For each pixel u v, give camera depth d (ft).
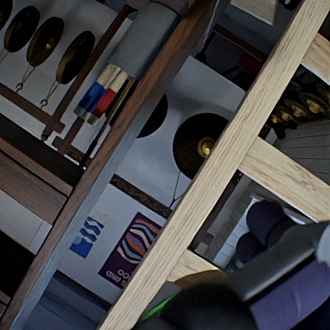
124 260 10.387
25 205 1.962
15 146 1.969
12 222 10.348
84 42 9.394
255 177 1.577
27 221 10.348
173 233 1.553
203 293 0.277
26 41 9.755
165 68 1.947
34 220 10.348
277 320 0.276
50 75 10.225
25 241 10.366
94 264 10.391
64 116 10.263
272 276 0.290
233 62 12.512
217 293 0.276
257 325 0.270
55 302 10.356
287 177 1.578
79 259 10.383
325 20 6.595
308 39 1.530
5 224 10.349
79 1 10.161
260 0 5.202
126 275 10.401
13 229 10.354
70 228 2.100
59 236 1.968
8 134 2.140
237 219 9.350
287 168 1.577
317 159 6.582
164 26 2.815
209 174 1.547
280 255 0.306
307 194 1.580
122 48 2.853
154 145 10.297
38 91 10.238
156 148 10.299
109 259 10.385
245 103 1.538
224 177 1.547
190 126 9.008
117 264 10.390
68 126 10.272
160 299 10.429
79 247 10.372
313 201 1.582
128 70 2.819
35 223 10.351
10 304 1.980
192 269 1.588
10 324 1.984
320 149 6.704
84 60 9.866
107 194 10.332
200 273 1.589
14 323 2.039
